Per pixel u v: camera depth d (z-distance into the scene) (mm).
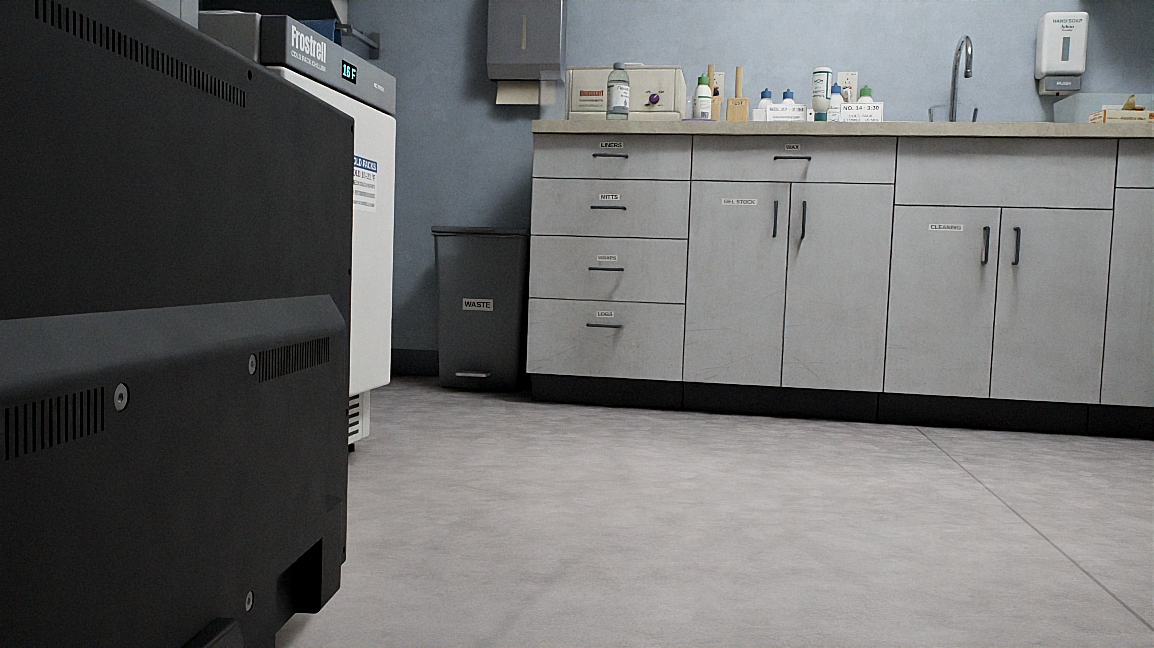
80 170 560
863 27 3296
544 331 2946
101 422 547
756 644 1100
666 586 1292
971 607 1251
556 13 3383
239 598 756
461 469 1987
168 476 628
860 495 1876
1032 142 2667
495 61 3432
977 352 2723
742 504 1769
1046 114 3208
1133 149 2621
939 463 2236
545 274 2935
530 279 2945
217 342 705
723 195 2825
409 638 1082
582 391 3022
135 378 581
